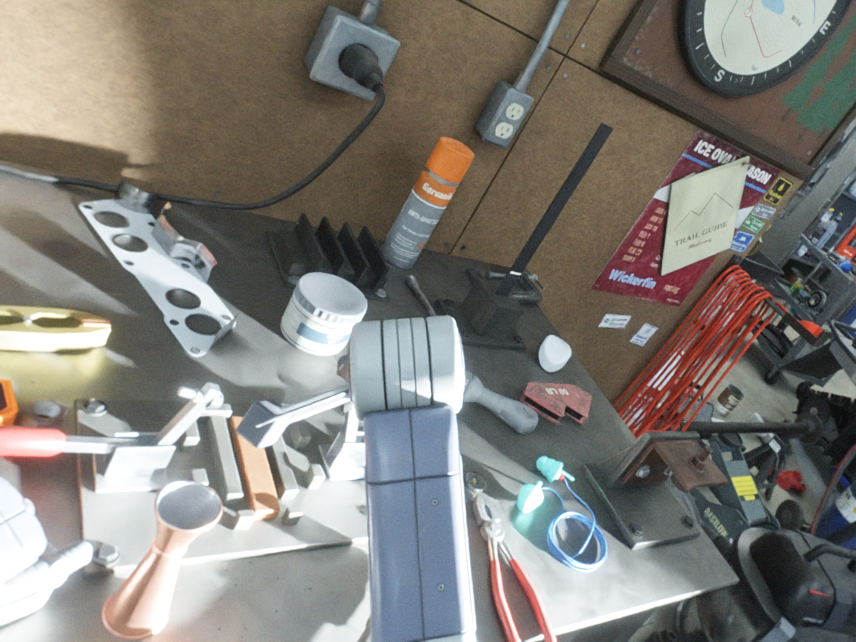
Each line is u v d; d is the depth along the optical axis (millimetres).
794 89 1629
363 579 672
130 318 788
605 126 1051
